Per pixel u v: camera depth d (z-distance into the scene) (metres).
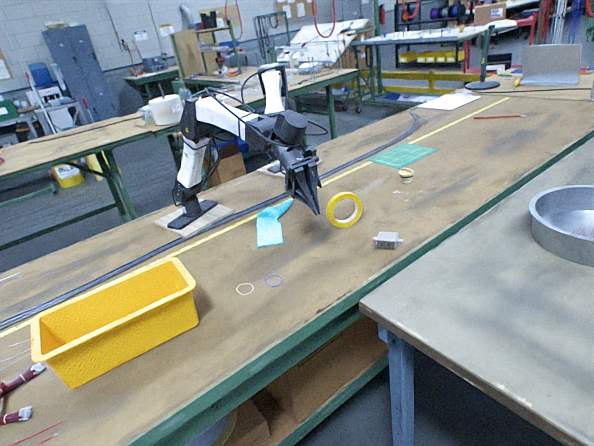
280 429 1.261
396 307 0.844
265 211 1.292
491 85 2.332
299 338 0.841
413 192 1.307
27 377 0.818
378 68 5.874
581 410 0.590
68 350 0.738
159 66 7.203
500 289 0.843
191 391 0.734
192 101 1.033
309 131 5.292
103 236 1.384
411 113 2.116
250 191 1.533
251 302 0.936
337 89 6.666
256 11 8.454
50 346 0.797
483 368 0.680
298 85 3.544
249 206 1.412
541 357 0.680
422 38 4.294
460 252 0.979
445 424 1.494
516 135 1.610
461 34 4.193
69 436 0.690
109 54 7.048
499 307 0.798
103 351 0.781
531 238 0.984
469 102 2.140
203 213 1.378
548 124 1.665
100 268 1.190
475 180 1.313
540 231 0.936
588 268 0.857
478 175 1.342
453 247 1.002
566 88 2.070
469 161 1.456
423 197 1.265
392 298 0.871
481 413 1.509
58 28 6.101
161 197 4.020
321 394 1.295
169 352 0.833
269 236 1.191
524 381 0.646
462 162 1.458
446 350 0.725
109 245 1.315
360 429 1.529
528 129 1.650
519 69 2.594
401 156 1.599
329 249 1.084
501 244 0.982
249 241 1.192
